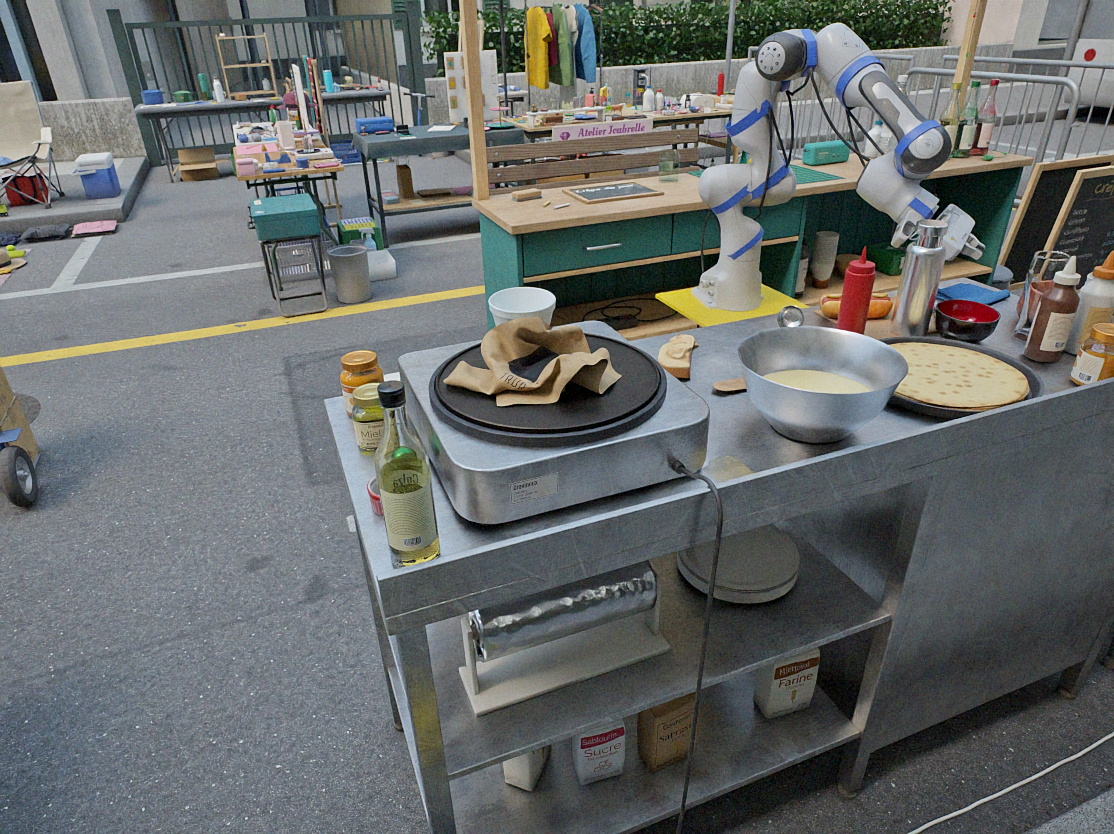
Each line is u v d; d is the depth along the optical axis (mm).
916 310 1505
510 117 5969
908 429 1221
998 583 1409
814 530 1548
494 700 1174
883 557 1370
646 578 1194
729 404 1315
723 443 1200
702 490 982
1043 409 1182
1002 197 3099
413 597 876
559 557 935
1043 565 1443
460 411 1057
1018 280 3799
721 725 1505
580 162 4329
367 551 986
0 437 2606
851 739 1482
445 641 1303
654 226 2498
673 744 1390
